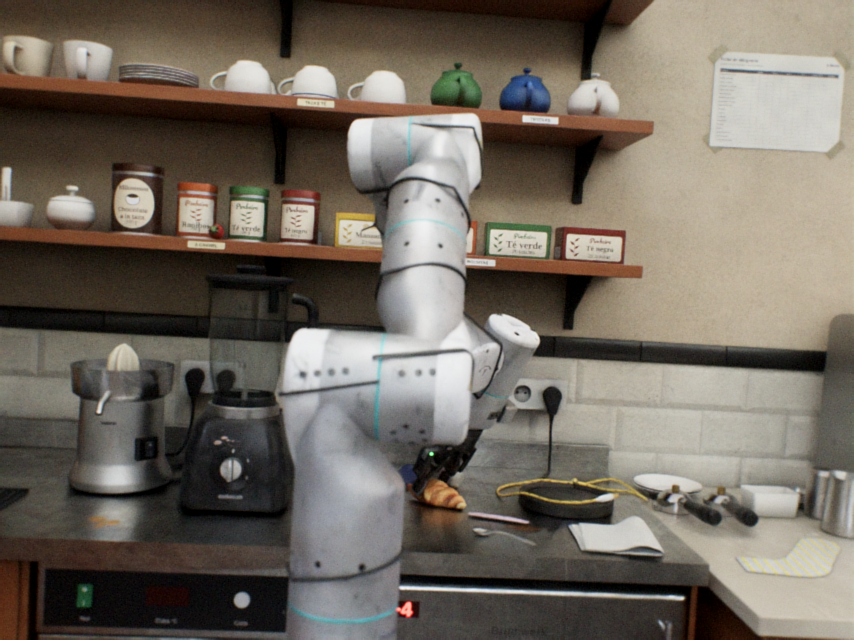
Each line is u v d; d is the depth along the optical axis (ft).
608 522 5.033
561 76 6.209
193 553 4.231
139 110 5.772
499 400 4.886
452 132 3.735
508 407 5.029
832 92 6.323
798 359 6.417
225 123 6.096
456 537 4.572
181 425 6.218
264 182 6.138
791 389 6.457
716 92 6.274
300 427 2.993
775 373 6.446
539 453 6.295
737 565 4.651
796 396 6.462
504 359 4.761
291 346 2.997
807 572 4.587
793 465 6.494
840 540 5.251
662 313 6.363
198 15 6.039
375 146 3.773
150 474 5.089
